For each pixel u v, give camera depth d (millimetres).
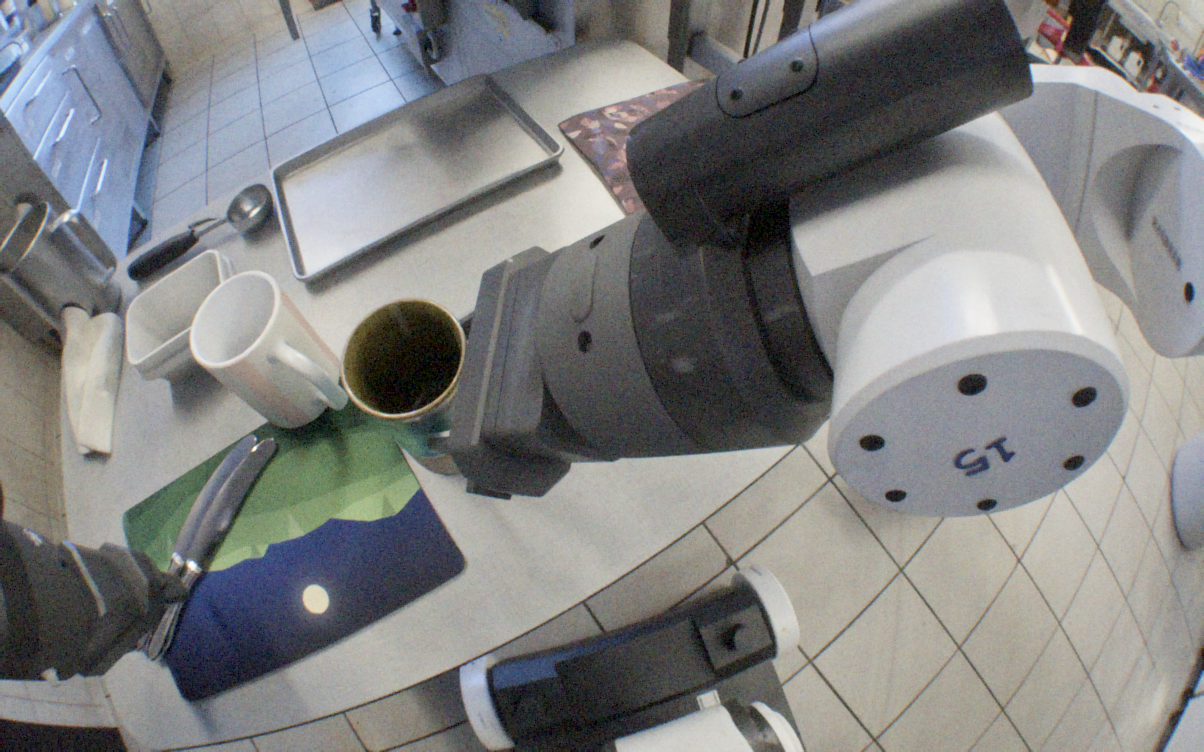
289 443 332
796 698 694
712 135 104
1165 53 1019
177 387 358
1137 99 67
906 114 79
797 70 88
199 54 2290
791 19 776
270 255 447
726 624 652
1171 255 64
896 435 73
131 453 315
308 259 439
